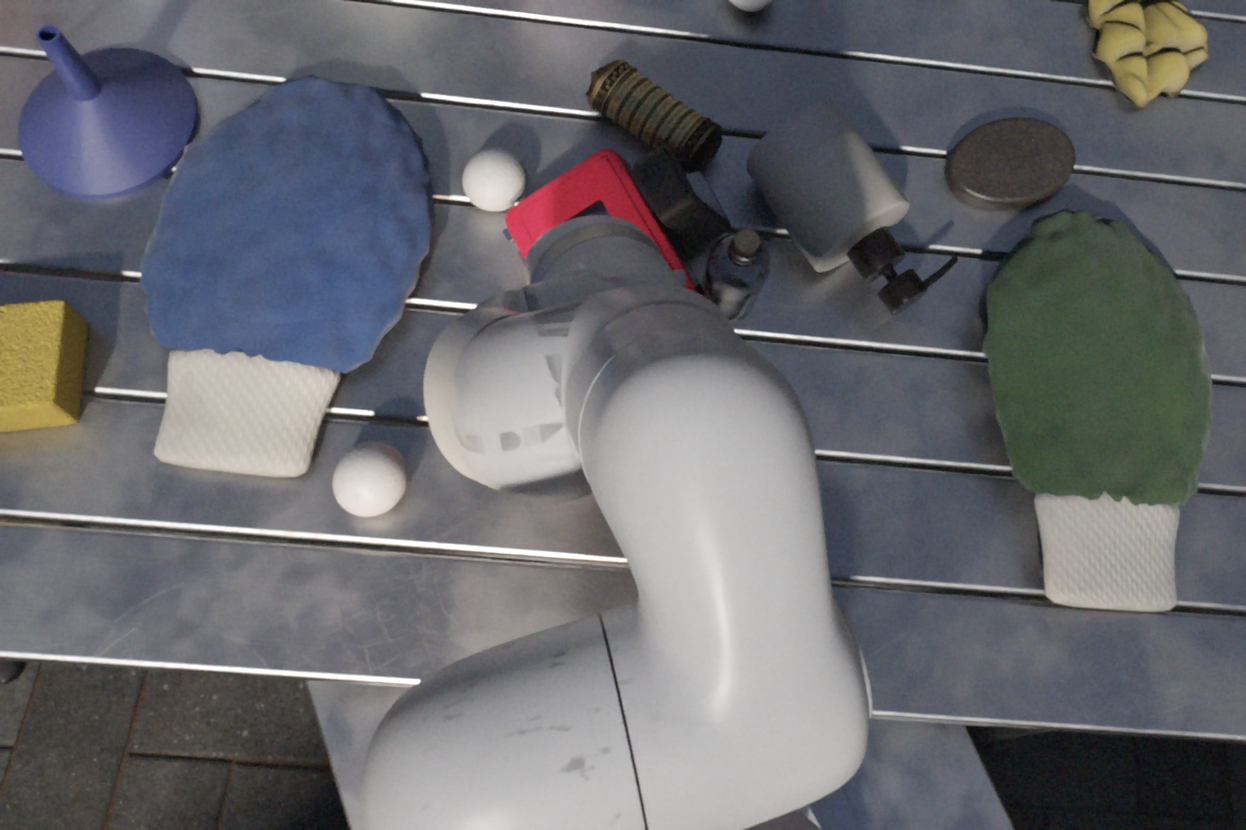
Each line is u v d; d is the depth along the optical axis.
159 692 1.369
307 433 0.808
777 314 0.905
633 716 0.431
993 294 0.888
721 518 0.437
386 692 0.836
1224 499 0.888
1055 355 0.866
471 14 0.990
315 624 0.775
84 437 0.806
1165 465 0.863
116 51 0.913
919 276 0.933
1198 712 0.821
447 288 0.881
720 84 0.983
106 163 0.867
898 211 0.890
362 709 0.830
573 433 0.516
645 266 0.681
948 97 1.006
